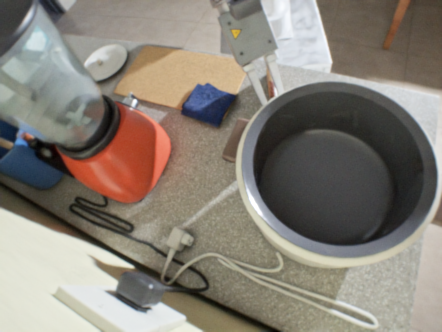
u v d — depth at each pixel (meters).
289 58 0.760
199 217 0.514
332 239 0.395
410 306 0.381
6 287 0.178
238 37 0.444
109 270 0.380
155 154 0.522
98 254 0.458
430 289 1.050
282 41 0.794
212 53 0.694
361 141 0.440
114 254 0.539
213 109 0.585
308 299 0.413
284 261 0.450
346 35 1.725
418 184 0.313
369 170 0.426
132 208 0.551
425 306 1.029
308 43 0.770
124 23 2.300
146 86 0.686
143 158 0.496
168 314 0.262
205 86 0.630
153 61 0.722
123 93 0.694
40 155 0.515
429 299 1.036
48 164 0.542
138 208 0.548
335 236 0.396
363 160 0.436
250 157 0.360
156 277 0.502
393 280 0.401
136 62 0.736
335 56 1.668
